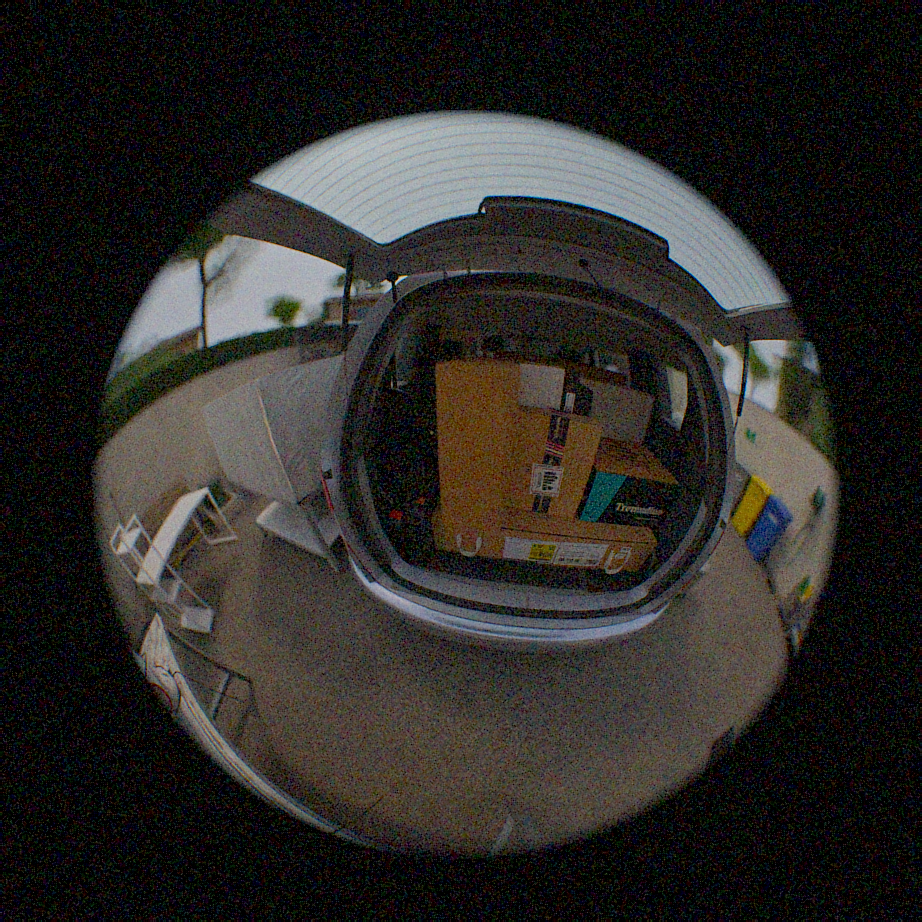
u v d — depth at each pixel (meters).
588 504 0.793
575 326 1.065
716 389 0.358
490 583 0.851
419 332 1.067
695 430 0.543
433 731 0.648
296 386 0.871
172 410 0.866
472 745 0.580
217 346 1.445
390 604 0.785
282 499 1.042
